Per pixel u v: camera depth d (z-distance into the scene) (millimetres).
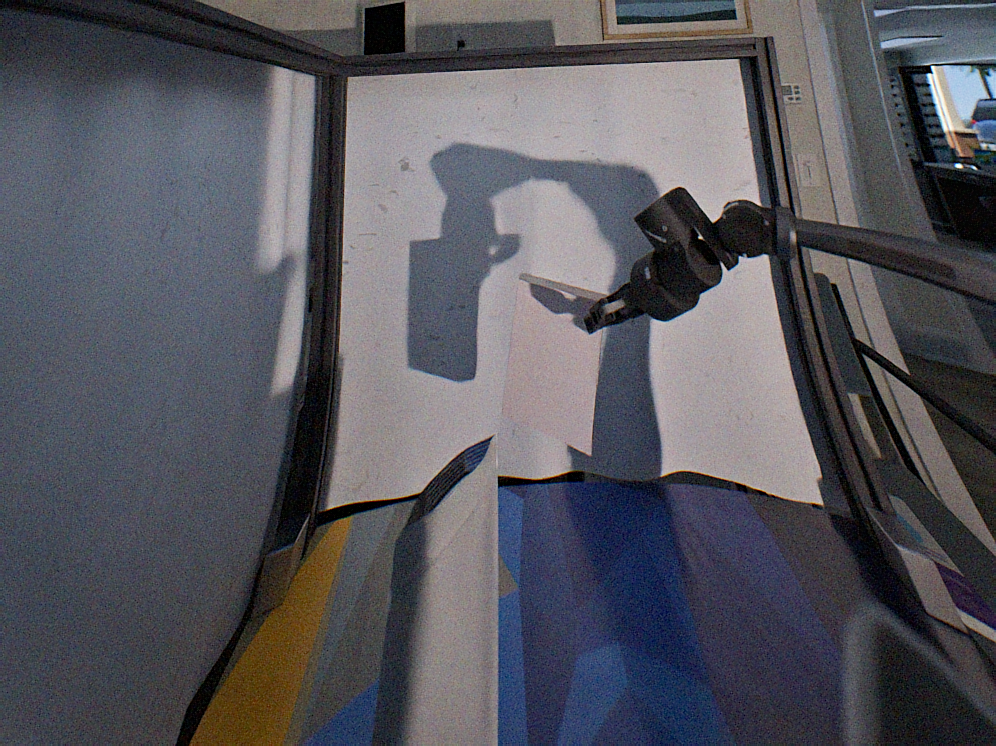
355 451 977
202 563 764
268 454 873
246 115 789
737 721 744
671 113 1110
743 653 785
